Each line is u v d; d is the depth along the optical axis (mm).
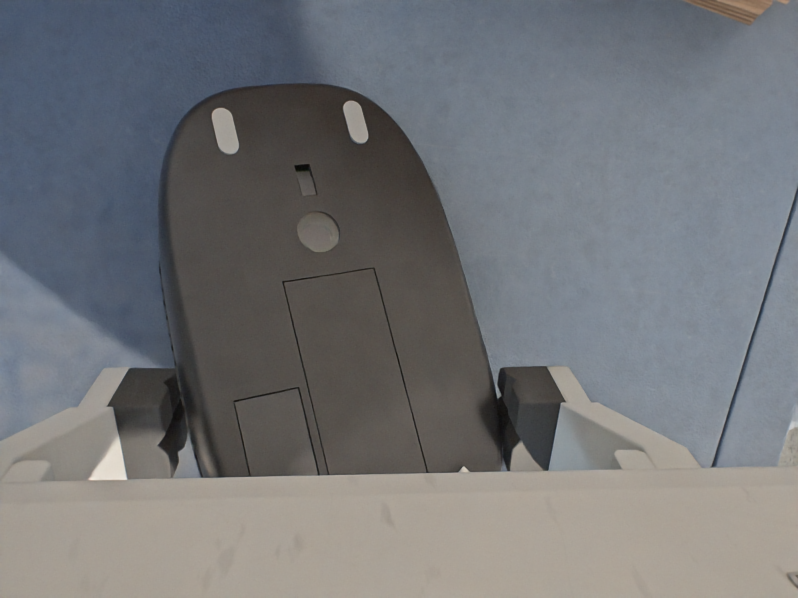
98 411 115
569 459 127
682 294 170
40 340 161
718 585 75
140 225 161
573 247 168
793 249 172
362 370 128
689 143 169
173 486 86
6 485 85
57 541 76
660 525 83
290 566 74
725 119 169
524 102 166
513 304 168
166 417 123
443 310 136
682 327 171
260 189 130
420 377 131
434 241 139
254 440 118
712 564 77
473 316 138
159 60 160
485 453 132
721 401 172
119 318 162
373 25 163
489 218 166
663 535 81
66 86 159
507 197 166
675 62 168
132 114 160
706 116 169
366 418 126
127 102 160
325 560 75
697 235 170
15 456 101
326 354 126
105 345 162
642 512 85
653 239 169
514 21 165
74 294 161
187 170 126
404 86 164
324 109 138
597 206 168
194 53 160
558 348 169
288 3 161
